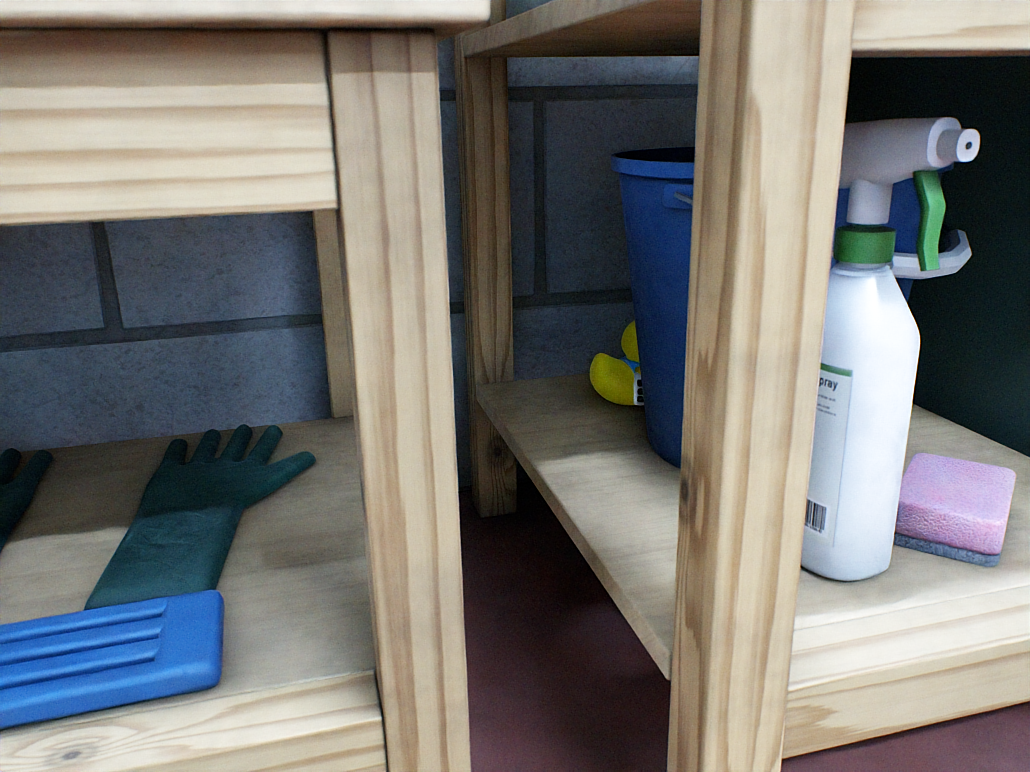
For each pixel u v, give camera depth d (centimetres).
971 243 75.1
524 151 90.1
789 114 32.0
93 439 87.4
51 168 31.7
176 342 86.7
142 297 84.4
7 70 30.4
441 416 38.5
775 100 31.7
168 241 83.5
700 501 38.8
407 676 42.3
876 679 43.1
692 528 40.0
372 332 36.5
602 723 62.4
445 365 37.8
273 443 77.5
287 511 65.6
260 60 32.5
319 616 51.9
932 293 80.4
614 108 91.2
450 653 42.5
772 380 35.5
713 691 40.0
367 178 34.5
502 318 87.3
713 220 34.9
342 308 82.6
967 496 54.2
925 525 53.2
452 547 40.7
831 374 47.3
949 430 73.5
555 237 93.8
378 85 33.5
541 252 94.4
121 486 70.7
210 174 33.2
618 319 99.0
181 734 42.3
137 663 45.8
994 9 33.4
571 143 91.1
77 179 32.1
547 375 98.7
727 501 36.8
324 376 91.8
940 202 42.6
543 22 54.1
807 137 32.5
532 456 69.9
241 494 66.3
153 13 29.1
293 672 46.8
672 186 56.6
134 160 32.4
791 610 39.7
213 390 89.1
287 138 33.6
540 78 88.2
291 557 58.8
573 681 67.0
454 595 41.6
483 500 93.1
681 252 58.9
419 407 38.1
